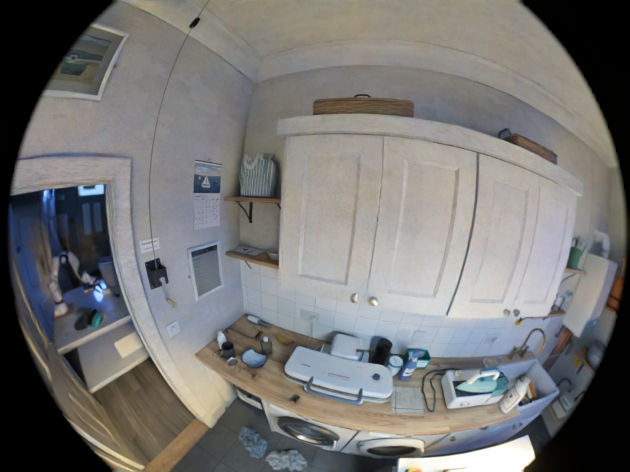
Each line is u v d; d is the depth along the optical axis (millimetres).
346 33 595
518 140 421
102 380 475
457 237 555
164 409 742
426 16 319
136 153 452
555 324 495
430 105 716
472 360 809
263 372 850
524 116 463
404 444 482
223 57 657
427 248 610
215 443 647
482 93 561
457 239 556
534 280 427
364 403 672
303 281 794
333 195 692
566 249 308
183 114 613
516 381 547
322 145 658
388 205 625
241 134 1074
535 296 425
